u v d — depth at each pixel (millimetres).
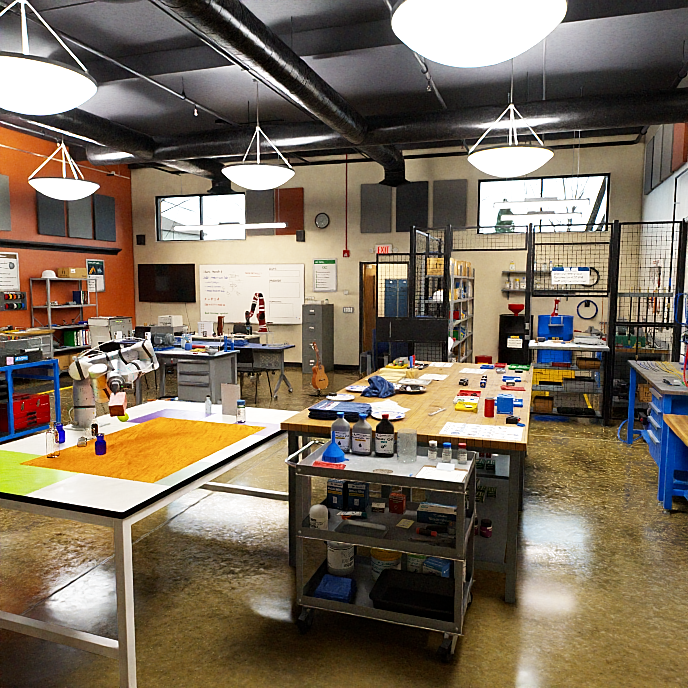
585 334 10246
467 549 3338
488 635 2877
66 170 11128
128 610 2381
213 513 4389
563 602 3177
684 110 6527
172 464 2917
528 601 3186
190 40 6255
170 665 2644
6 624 2613
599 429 6960
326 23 5836
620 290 10005
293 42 6055
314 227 11633
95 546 3834
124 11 5590
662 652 2748
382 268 13019
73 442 3317
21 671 2600
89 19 5763
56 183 8162
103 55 5769
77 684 2517
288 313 11971
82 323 11234
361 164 11213
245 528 4122
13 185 10028
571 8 5219
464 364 5976
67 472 2793
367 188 11170
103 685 2511
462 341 10185
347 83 7585
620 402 7613
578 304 10166
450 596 2960
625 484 5052
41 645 2787
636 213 9817
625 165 9801
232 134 8261
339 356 11726
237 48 4656
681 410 4501
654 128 8884
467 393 4331
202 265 12493
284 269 11907
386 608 2775
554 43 6304
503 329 10118
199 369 7070
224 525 4172
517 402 4005
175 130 9951
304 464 2917
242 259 12198
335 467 2923
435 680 2549
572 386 7275
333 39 5921
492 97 8138
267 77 5303
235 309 12345
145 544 3866
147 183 12744
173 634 2877
